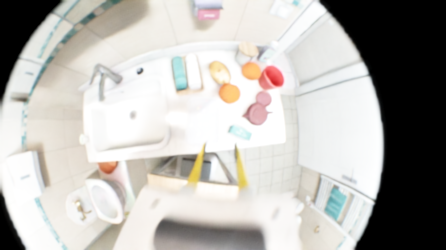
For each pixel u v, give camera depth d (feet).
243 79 1.442
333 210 1.462
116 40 0.872
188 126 1.399
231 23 0.840
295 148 4.030
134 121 2.112
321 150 2.542
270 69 1.180
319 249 1.309
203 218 0.249
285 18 0.441
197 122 1.392
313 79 2.444
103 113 2.031
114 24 0.602
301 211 3.660
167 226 0.203
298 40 2.101
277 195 4.354
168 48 1.289
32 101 0.708
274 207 0.226
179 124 1.602
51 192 1.331
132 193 3.311
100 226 2.694
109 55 1.100
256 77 1.233
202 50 1.409
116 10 0.420
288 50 3.093
